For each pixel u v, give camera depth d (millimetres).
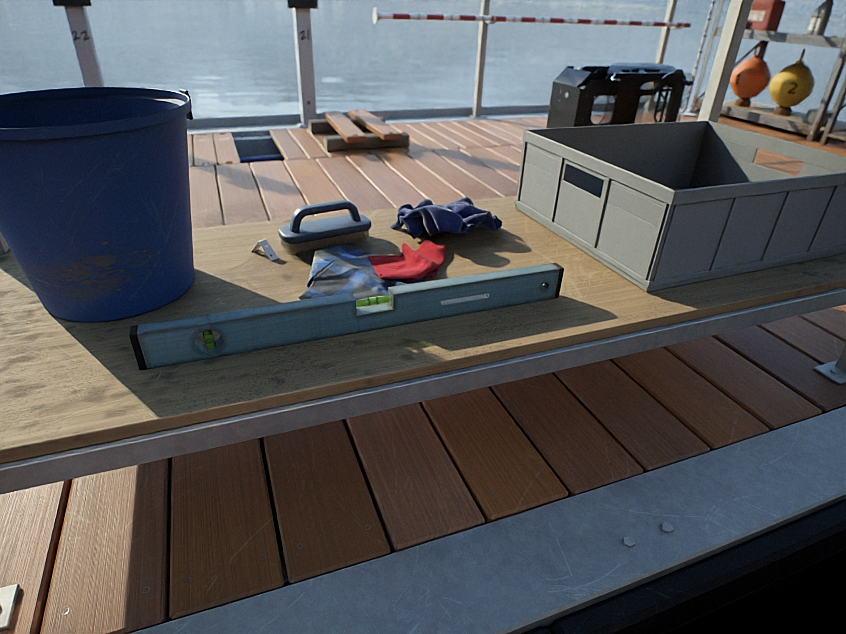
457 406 985
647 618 671
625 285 871
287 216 1792
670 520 777
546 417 967
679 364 1121
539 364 730
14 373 626
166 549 724
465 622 641
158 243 716
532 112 3586
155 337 624
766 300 862
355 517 769
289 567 698
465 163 2430
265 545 726
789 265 960
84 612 636
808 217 912
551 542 740
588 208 945
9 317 732
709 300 835
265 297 802
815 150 1038
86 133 579
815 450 908
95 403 586
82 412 573
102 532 733
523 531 755
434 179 2204
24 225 632
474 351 695
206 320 644
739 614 828
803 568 831
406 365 665
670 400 1017
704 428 952
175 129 682
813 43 3039
